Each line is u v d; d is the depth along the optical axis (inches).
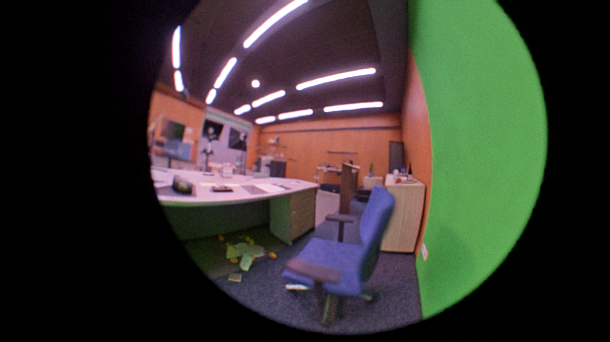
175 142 53.28
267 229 42.93
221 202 16.11
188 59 29.48
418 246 29.78
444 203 21.71
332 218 31.10
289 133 197.55
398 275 21.25
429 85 34.29
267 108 151.72
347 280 12.92
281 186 44.86
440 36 17.63
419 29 28.41
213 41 31.62
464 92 15.26
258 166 179.98
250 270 14.42
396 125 137.89
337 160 153.96
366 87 100.66
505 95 5.72
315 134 176.09
